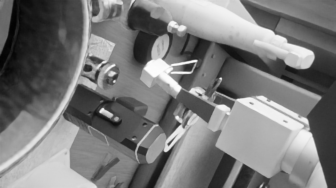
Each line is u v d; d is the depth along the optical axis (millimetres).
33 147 454
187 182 1139
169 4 783
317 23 1045
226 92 1217
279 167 549
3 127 443
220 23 756
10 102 455
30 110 454
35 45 457
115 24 768
